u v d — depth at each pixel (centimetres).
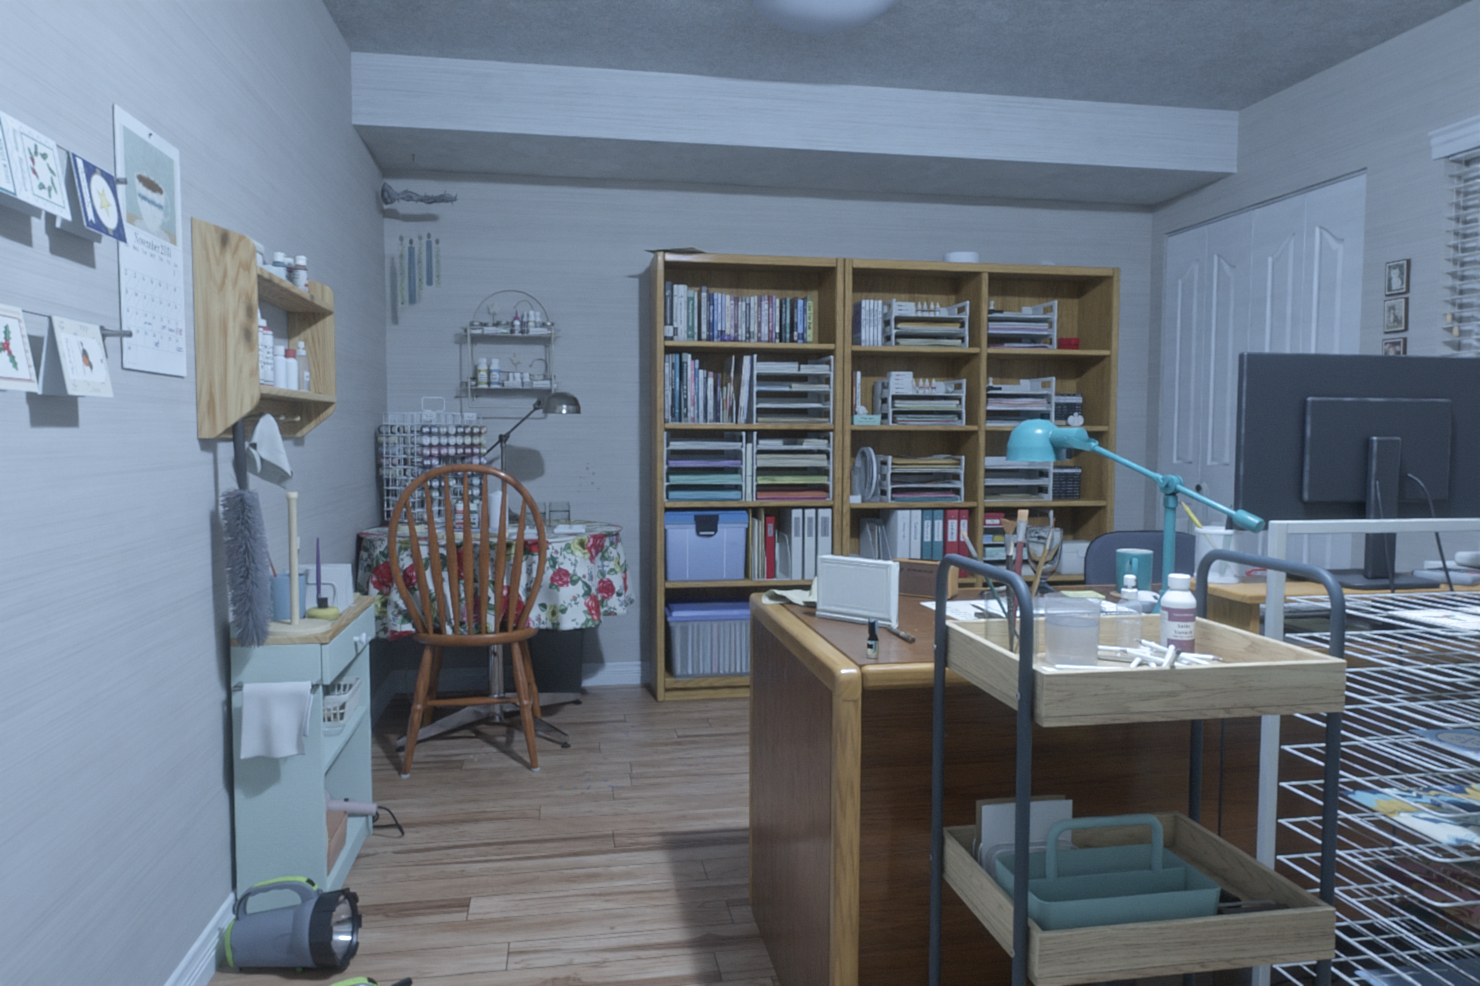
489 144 378.3
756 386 419.5
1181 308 455.8
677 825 283.6
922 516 431.4
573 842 271.6
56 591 145.8
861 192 449.0
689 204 435.9
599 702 412.2
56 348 140.7
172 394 189.5
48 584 143.6
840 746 157.8
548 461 432.0
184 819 193.9
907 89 388.2
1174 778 174.1
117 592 165.7
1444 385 186.0
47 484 143.5
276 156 259.5
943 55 353.4
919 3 310.7
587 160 400.1
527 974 205.5
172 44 190.8
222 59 218.8
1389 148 338.0
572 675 417.9
